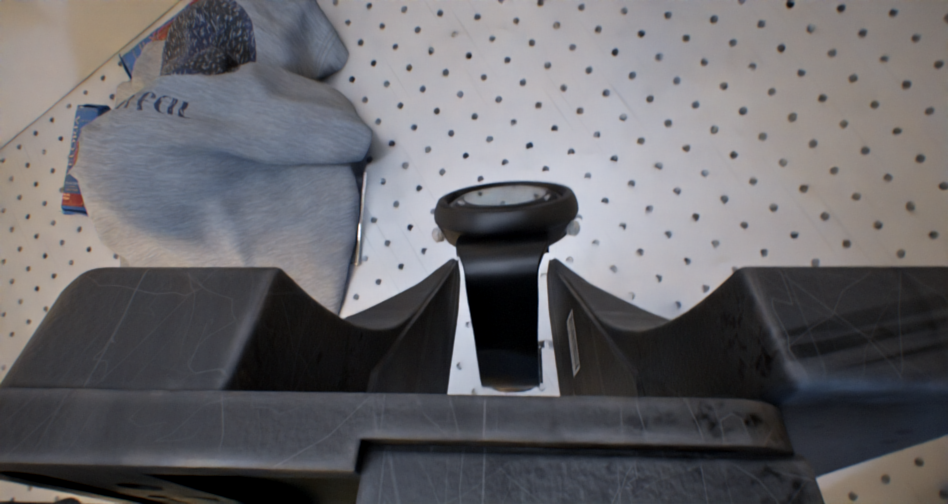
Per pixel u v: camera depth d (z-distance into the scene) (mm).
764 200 341
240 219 358
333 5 422
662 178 356
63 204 439
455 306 142
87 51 449
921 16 329
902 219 323
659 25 364
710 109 352
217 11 350
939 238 317
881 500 314
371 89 409
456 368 377
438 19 401
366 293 396
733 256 342
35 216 472
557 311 129
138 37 462
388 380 70
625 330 68
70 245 461
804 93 340
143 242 366
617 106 366
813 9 343
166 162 322
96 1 416
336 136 357
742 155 346
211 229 358
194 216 350
